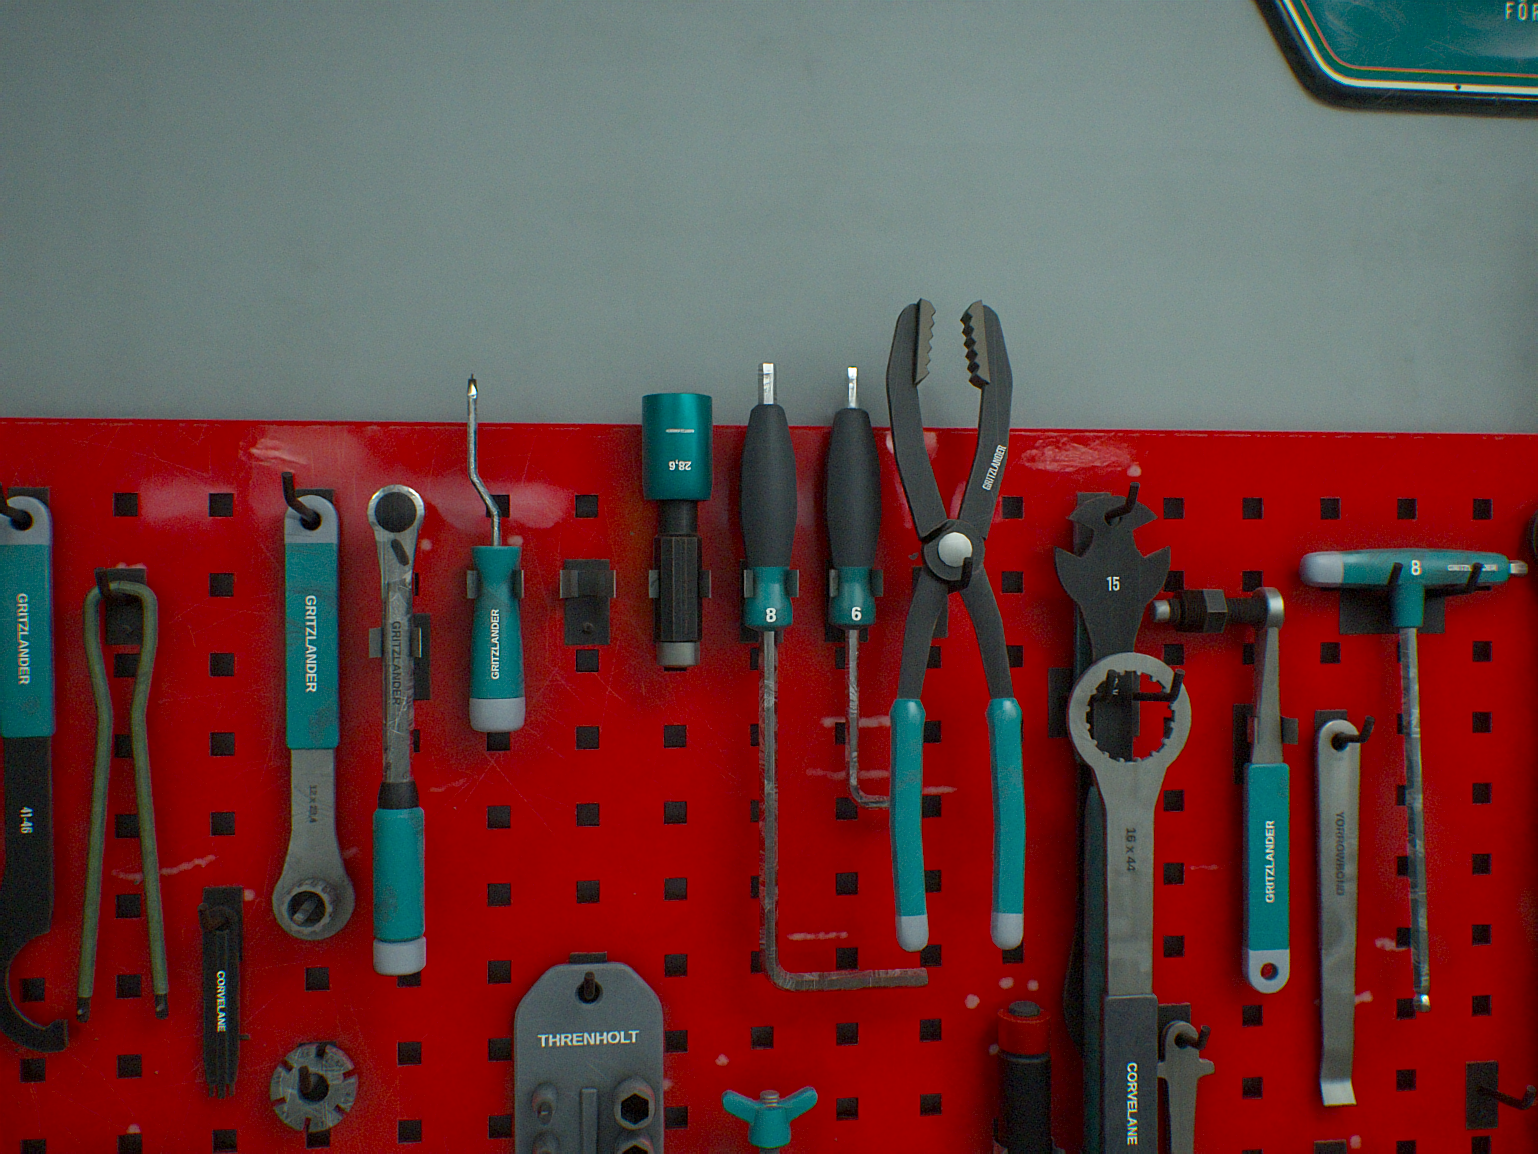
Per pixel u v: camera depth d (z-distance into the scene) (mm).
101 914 702
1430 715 792
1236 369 794
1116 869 715
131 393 719
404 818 670
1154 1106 718
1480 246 813
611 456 732
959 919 758
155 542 704
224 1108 710
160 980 694
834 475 723
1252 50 794
